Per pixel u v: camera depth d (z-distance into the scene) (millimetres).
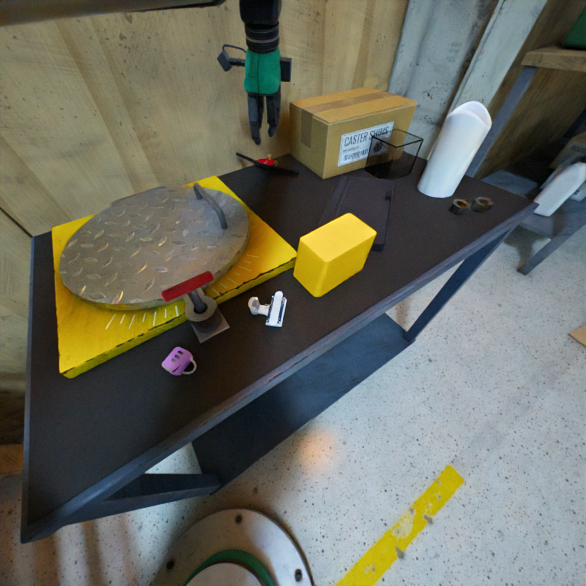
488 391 980
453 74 717
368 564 704
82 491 230
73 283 347
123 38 430
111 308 330
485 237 429
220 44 505
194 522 778
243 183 587
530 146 1861
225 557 658
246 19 377
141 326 319
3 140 432
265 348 312
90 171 527
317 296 357
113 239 407
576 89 1626
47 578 718
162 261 367
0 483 868
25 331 681
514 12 557
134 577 710
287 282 381
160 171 600
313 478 834
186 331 334
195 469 866
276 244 409
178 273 349
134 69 462
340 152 544
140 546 750
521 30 610
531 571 680
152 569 719
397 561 705
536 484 795
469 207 454
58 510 224
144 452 249
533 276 1339
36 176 486
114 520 791
